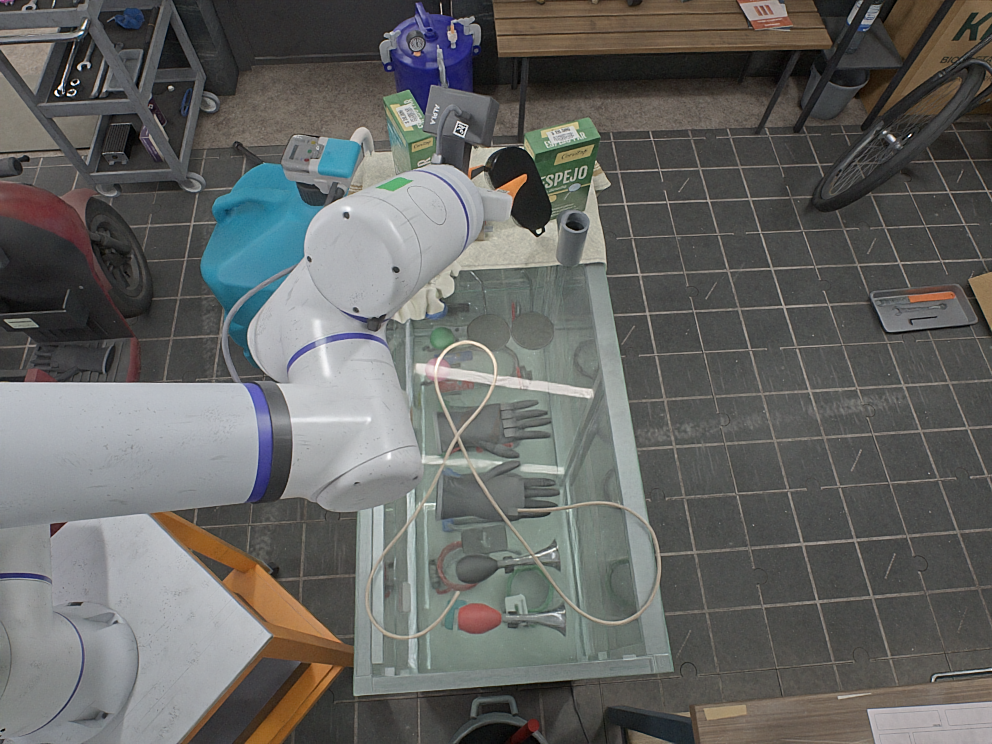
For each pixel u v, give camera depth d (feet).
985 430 6.821
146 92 6.770
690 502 6.436
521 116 8.107
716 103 8.948
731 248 7.836
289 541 6.210
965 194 8.290
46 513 1.349
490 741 5.383
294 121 8.679
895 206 8.177
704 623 5.931
